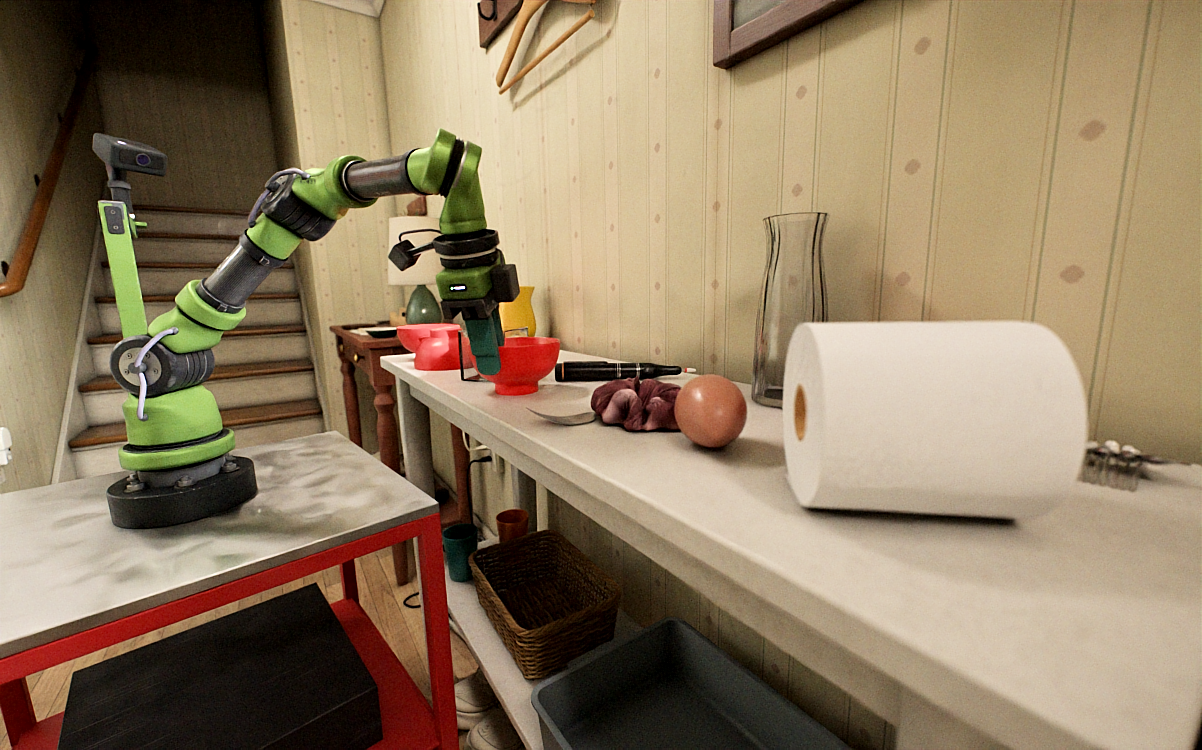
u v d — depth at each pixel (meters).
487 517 1.704
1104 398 0.393
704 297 0.740
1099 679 0.162
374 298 2.304
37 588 0.529
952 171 0.460
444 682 0.765
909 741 0.211
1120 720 0.147
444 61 1.548
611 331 0.953
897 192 0.502
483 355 0.572
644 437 0.437
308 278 2.460
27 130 2.018
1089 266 0.391
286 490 0.781
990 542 0.248
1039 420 0.227
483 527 1.732
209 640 0.884
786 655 0.688
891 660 0.189
